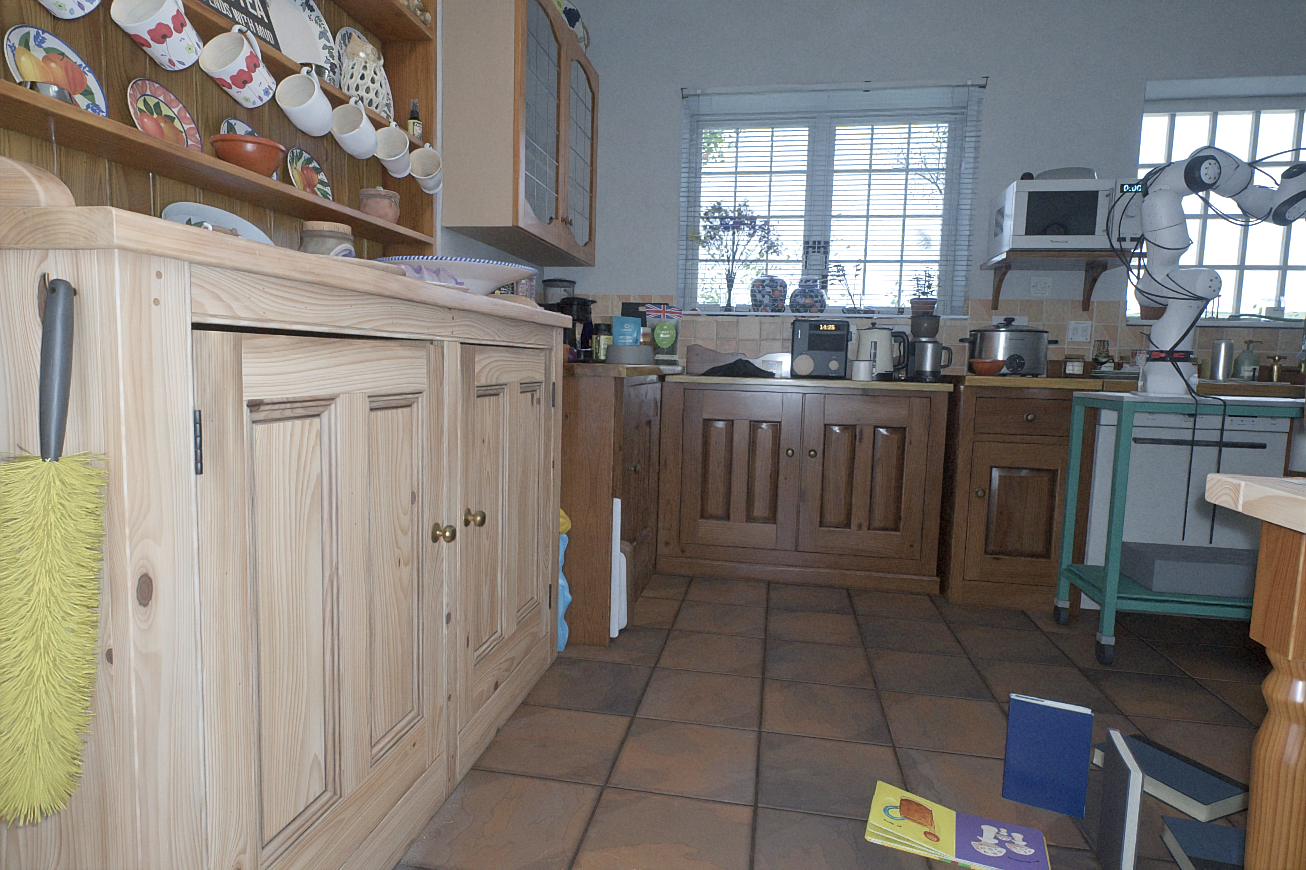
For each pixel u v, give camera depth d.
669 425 3.049
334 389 1.037
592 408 2.209
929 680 2.098
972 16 3.118
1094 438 2.647
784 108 3.474
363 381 1.108
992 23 3.106
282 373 0.927
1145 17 3.005
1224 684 2.130
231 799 0.872
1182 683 2.129
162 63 1.177
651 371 2.577
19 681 0.658
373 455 1.165
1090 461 2.656
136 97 1.299
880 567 2.949
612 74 3.407
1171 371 2.224
